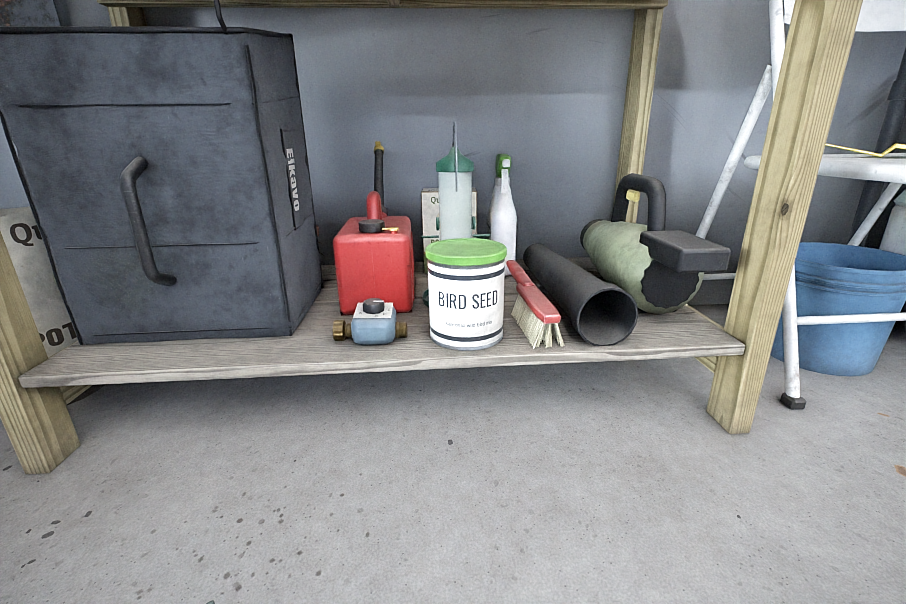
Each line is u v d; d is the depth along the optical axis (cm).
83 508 63.2
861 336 90.6
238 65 61.5
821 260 107.4
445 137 113.0
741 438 75.8
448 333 70.4
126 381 65.9
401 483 67.0
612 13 105.9
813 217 127.5
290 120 79.5
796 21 60.0
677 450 73.1
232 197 67.6
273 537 58.2
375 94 108.4
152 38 59.7
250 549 56.6
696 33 108.7
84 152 63.9
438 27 104.4
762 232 67.4
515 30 105.7
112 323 73.1
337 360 68.0
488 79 109.0
